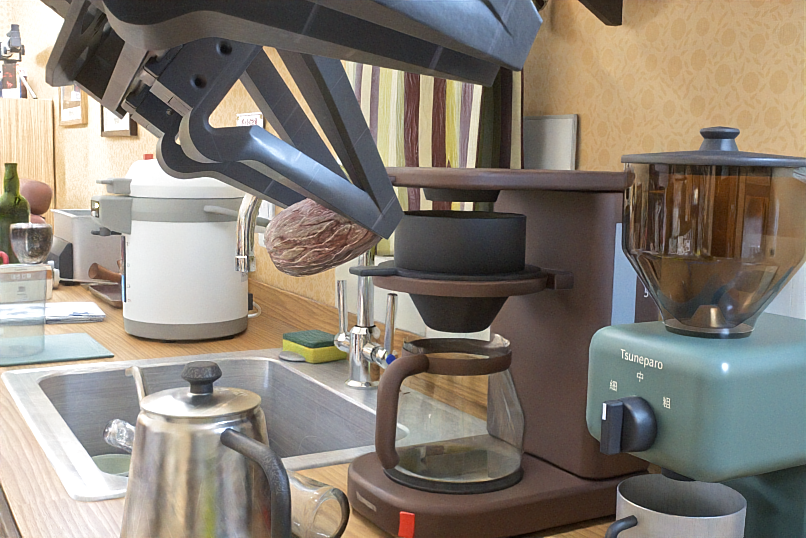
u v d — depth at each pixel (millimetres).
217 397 688
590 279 791
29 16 4407
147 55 258
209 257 1542
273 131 1815
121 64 274
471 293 737
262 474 685
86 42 296
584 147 1031
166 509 654
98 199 1519
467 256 752
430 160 1158
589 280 792
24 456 958
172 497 653
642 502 639
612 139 992
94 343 1506
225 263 1563
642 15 946
